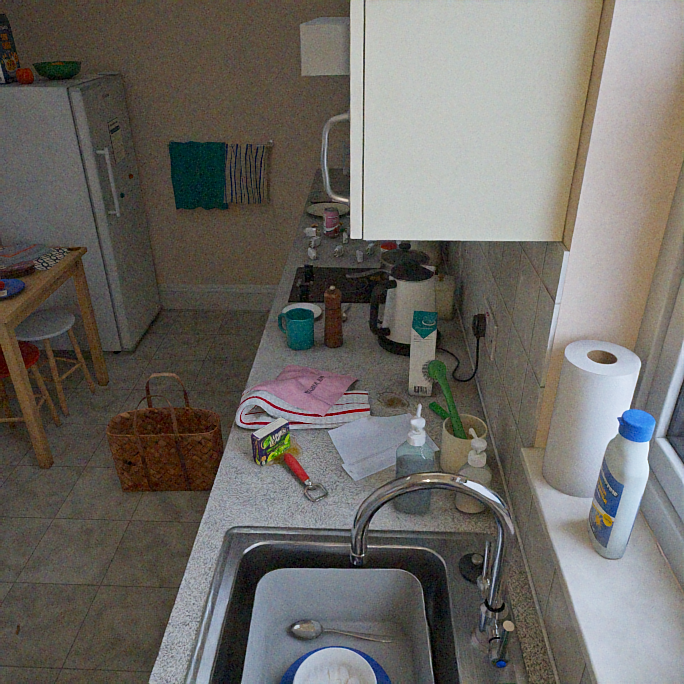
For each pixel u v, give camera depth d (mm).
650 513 906
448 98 844
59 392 2957
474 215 922
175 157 3527
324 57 1511
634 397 966
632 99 797
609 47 769
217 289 3985
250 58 3319
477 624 932
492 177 894
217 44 3294
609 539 840
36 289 2516
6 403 2844
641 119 808
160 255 3903
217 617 989
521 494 1129
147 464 2459
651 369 927
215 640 954
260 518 1180
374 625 1157
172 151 3503
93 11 3245
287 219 3747
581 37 801
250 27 3246
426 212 923
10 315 2330
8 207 3118
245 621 1110
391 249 2282
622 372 861
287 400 1453
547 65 819
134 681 1846
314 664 1045
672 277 855
